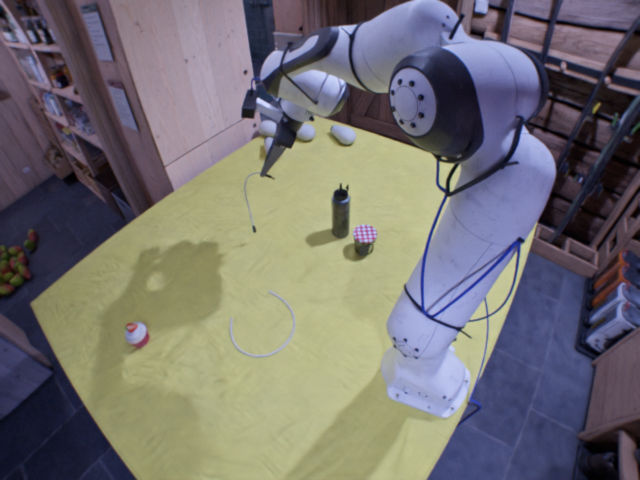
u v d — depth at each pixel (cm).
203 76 122.4
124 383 76.5
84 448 123.9
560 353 146.4
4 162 246.9
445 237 40.8
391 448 64.9
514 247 35.9
